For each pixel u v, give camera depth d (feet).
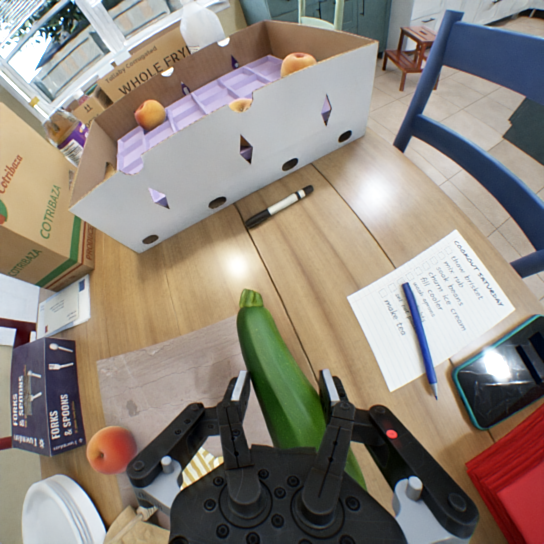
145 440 0.739
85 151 1.178
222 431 0.255
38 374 0.888
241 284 0.957
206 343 0.884
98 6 3.254
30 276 1.234
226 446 0.223
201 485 0.172
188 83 1.481
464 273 0.536
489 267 0.488
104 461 0.569
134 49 2.794
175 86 1.472
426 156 2.925
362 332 0.654
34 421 0.745
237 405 0.349
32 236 1.012
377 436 0.208
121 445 0.636
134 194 0.923
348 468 0.229
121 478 0.660
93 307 1.267
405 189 0.801
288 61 0.950
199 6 3.901
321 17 3.443
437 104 3.196
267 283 0.910
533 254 0.434
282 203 1.017
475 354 0.407
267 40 1.319
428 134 0.849
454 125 2.828
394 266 0.701
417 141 3.125
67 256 1.225
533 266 0.429
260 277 0.936
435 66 0.605
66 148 1.662
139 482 0.177
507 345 0.344
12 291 4.322
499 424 0.272
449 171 2.601
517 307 0.379
